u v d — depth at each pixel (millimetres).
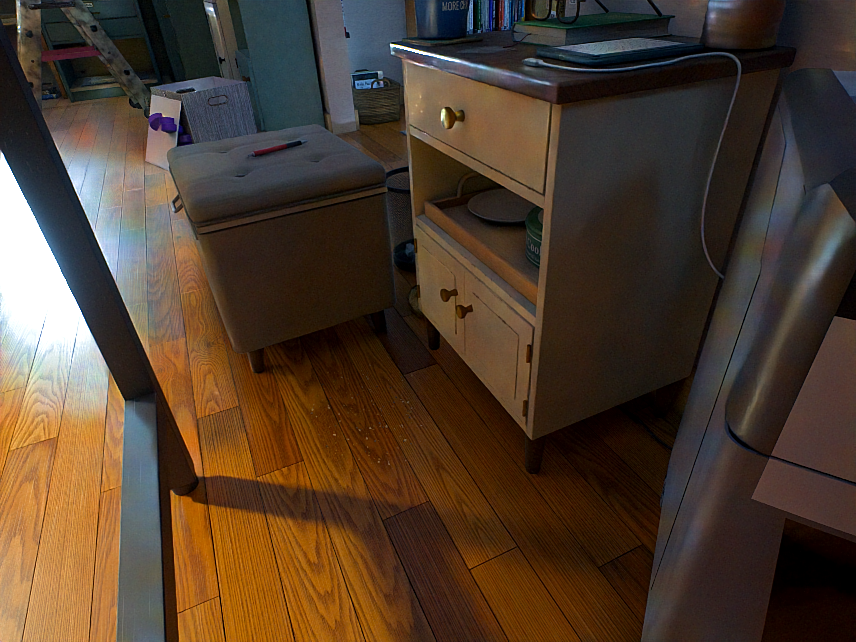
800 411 330
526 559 766
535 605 709
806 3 631
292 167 1022
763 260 390
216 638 693
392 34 3117
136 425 715
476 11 3011
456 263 896
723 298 591
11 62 533
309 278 1069
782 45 668
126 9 3768
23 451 988
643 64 582
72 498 892
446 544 790
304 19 2533
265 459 945
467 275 868
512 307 761
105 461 958
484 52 712
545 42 738
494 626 689
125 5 3755
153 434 699
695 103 622
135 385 754
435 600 721
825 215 279
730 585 433
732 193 732
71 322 1358
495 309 808
